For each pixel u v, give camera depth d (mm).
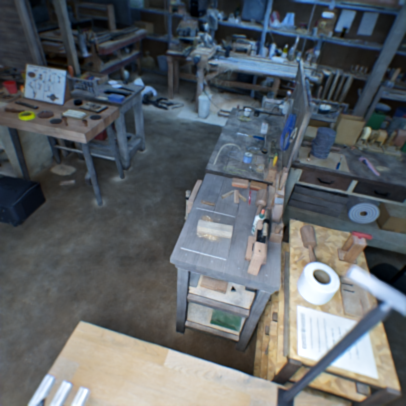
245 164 2006
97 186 2635
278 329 1295
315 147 2207
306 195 2790
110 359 1021
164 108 4690
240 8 4926
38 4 5908
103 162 3363
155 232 2565
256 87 4924
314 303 1186
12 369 1641
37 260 2229
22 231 2444
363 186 2160
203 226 1422
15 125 2320
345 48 4627
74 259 2266
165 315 1969
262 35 4669
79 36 3984
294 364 1004
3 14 2501
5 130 2562
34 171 3025
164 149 3715
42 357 1703
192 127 4289
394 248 2475
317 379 1147
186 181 3208
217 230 1415
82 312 1937
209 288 1595
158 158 3533
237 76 5366
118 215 2694
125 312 1962
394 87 4658
